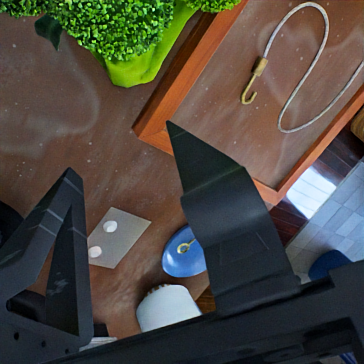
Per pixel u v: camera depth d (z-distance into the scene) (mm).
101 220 292
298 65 266
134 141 259
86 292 136
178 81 223
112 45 110
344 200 2029
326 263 2300
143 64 178
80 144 241
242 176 78
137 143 261
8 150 221
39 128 221
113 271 341
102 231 300
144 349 73
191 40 221
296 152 331
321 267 2311
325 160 1688
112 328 404
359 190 2035
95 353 81
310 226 2039
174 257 365
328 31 258
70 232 140
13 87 200
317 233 2136
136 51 115
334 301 62
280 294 67
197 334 70
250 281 70
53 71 204
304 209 1887
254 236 76
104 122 239
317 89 291
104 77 220
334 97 307
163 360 69
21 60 193
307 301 64
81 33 110
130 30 106
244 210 75
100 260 321
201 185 91
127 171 273
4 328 96
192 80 227
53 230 128
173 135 126
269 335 63
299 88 281
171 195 312
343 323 63
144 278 371
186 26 223
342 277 64
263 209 74
